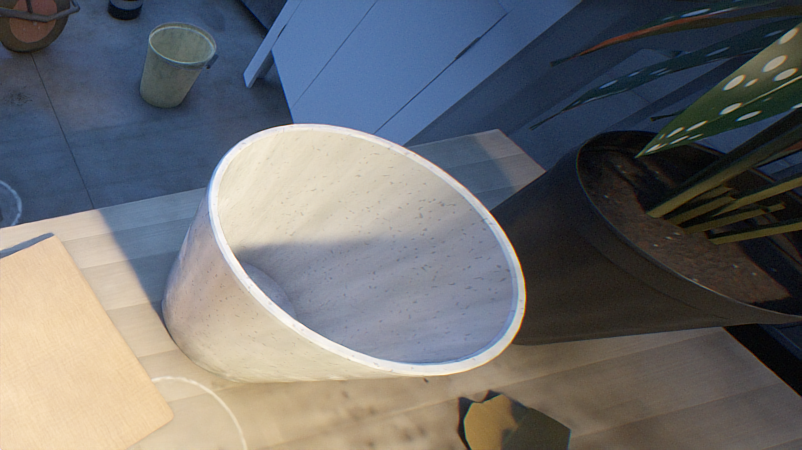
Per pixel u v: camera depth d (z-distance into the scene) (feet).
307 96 4.718
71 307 1.312
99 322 1.302
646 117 3.157
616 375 1.236
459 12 3.035
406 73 3.433
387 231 1.028
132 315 1.330
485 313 0.793
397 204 0.992
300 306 1.289
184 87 5.640
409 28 3.450
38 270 1.359
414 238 0.976
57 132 5.755
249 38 6.806
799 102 0.754
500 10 2.755
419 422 1.172
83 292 1.336
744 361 1.257
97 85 6.237
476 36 2.894
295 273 1.287
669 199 0.967
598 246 0.955
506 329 0.730
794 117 0.862
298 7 5.081
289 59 5.156
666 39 2.505
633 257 0.911
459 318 0.834
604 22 2.414
